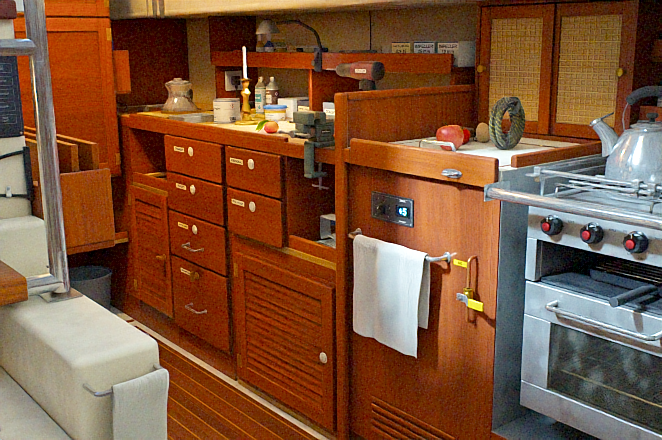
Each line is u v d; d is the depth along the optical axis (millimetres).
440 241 1793
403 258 1820
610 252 1486
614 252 1479
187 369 2834
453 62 2260
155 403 1129
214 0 2734
